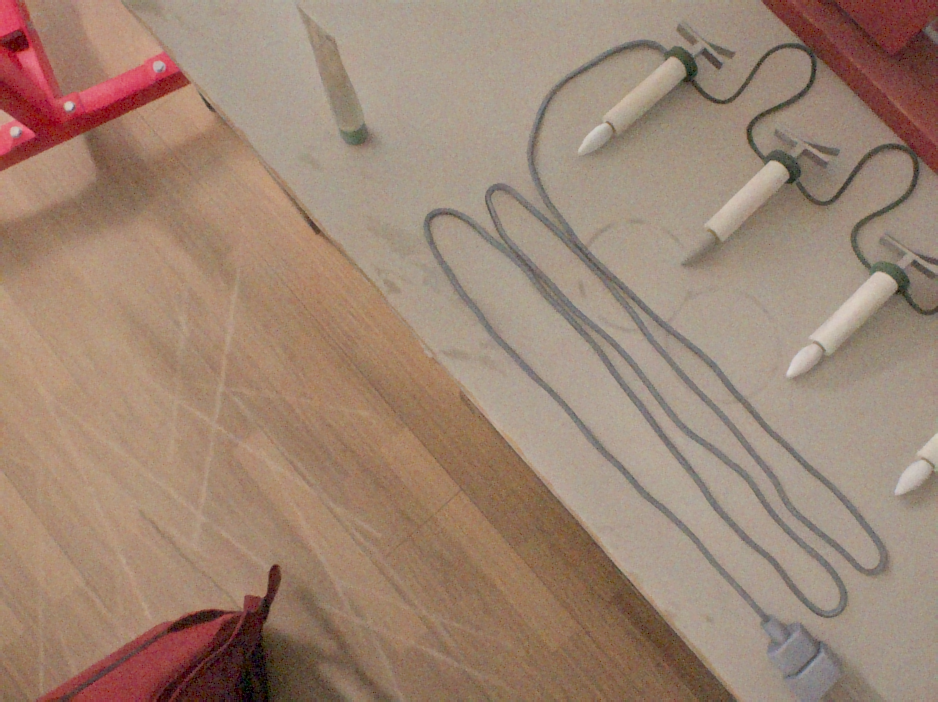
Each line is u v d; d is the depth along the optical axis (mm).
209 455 1212
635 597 1181
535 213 446
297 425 1221
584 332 434
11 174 1286
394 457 1214
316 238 1271
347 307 1252
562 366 435
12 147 1156
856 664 410
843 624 413
